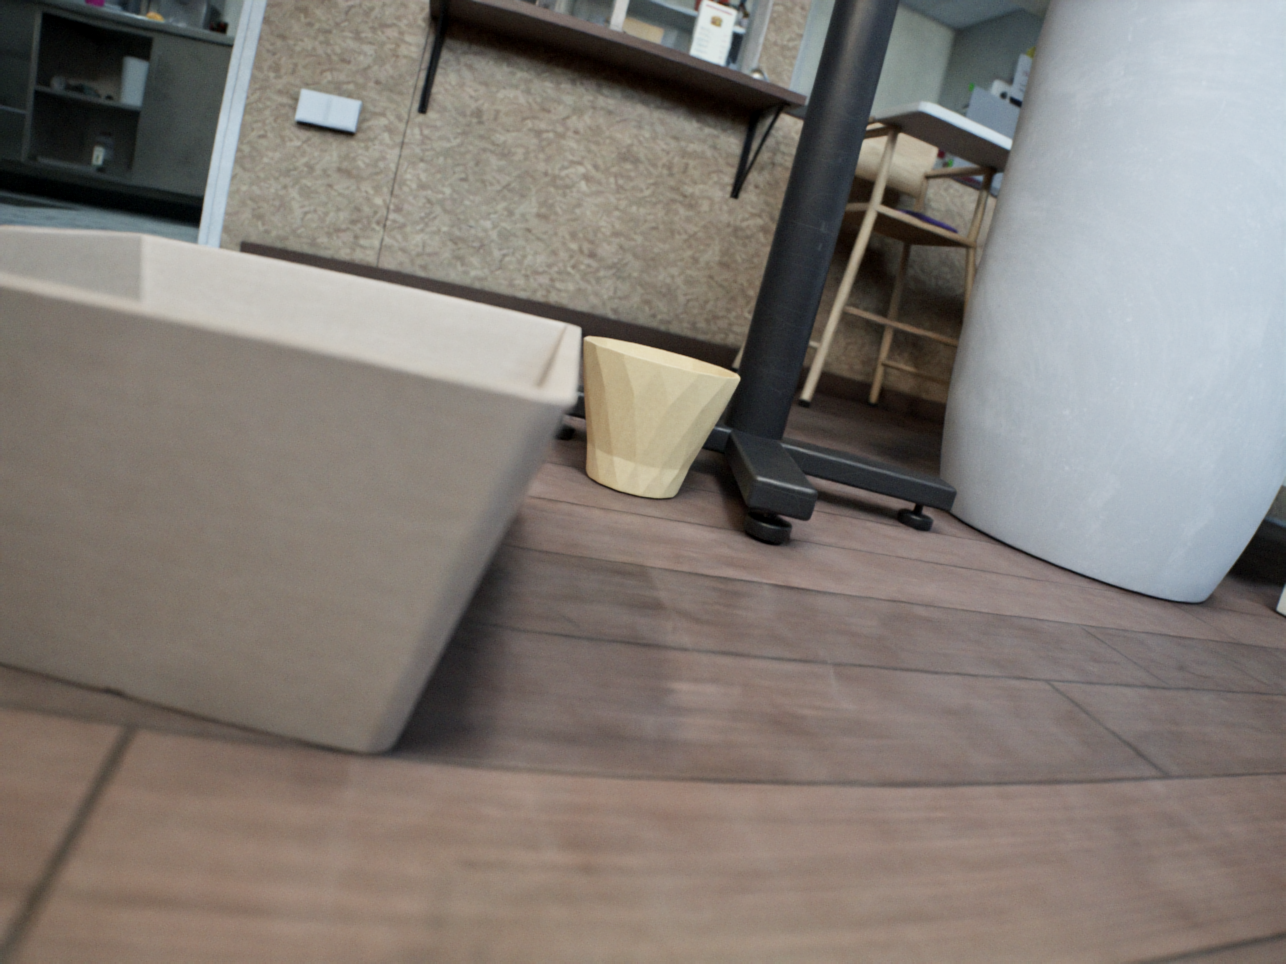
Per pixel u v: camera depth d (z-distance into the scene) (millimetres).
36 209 2535
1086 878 320
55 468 223
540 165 2147
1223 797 425
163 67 3076
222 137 1893
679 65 1944
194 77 3129
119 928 182
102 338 203
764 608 554
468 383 216
